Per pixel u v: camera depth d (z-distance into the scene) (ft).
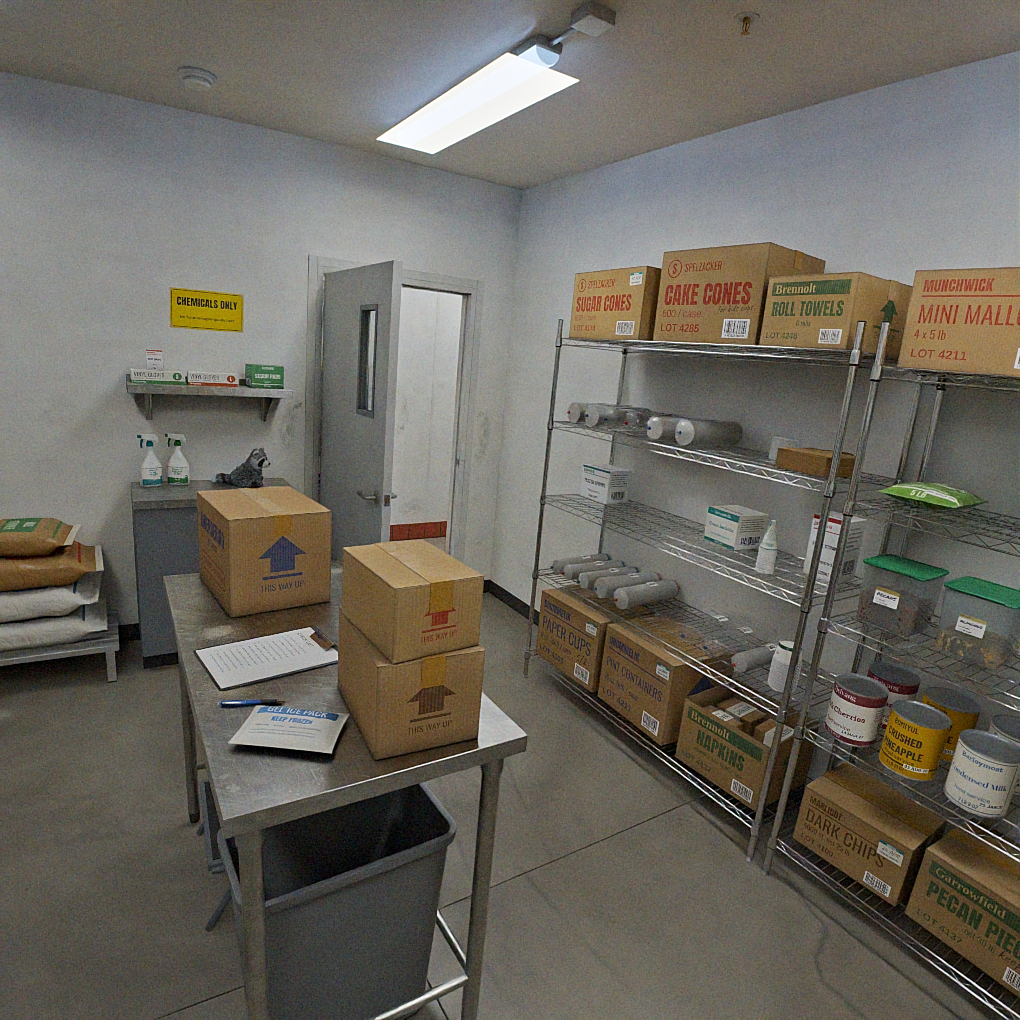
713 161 9.092
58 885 6.111
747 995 5.660
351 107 9.285
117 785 7.629
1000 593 5.625
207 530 6.168
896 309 6.421
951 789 5.601
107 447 10.377
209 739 3.975
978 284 5.213
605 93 8.071
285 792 3.572
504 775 8.591
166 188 9.925
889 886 6.170
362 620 4.167
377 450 9.963
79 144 9.177
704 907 6.645
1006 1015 5.527
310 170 10.996
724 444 8.724
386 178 11.721
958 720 6.104
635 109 8.492
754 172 8.527
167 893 6.193
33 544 9.002
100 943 5.562
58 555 9.301
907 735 5.861
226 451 11.406
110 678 9.848
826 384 7.856
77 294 9.643
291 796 3.545
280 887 4.962
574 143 10.083
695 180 9.393
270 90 8.816
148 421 10.614
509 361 14.010
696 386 9.625
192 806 7.095
